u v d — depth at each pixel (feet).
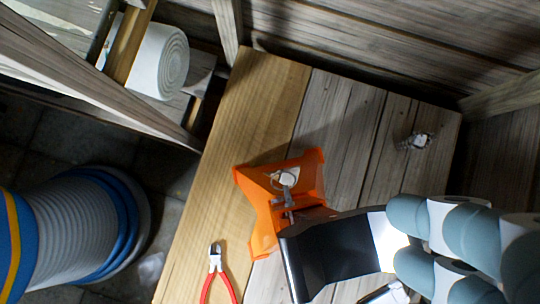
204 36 2.412
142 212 4.192
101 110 2.252
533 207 1.437
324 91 1.959
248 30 2.042
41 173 4.631
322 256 0.618
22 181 4.611
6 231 2.316
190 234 1.829
